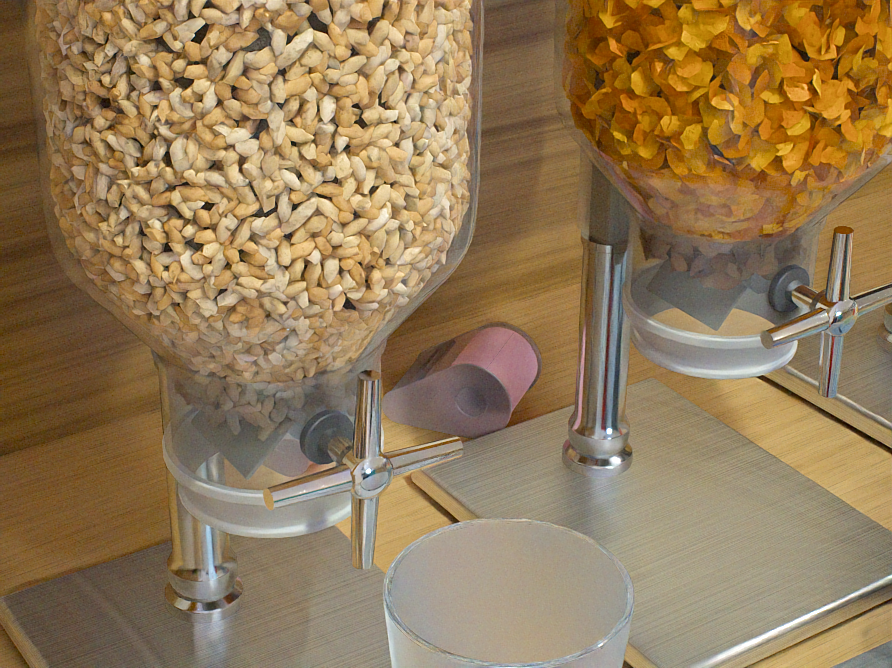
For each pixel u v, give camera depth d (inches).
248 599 32.51
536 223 44.21
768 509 35.32
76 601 32.39
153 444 38.63
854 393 39.50
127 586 32.82
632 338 32.39
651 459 36.96
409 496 36.91
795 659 32.21
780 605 32.49
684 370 31.37
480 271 43.80
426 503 36.68
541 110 42.78
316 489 24.53
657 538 34.39
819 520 34.99
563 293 45.35
